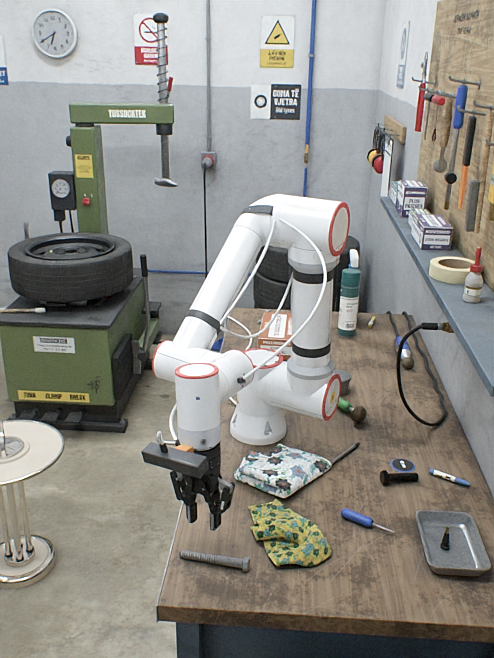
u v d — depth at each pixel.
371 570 1.271
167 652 2.152
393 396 1.918
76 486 2.957
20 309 3.204
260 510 1.421
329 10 3.710
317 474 1.535
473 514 1.431
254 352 1.680
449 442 1.696
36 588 2.396
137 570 2.487
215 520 1.233
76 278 3.108
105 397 3.265
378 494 1.490
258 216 1.424
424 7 2.546
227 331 1.360
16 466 2.226
